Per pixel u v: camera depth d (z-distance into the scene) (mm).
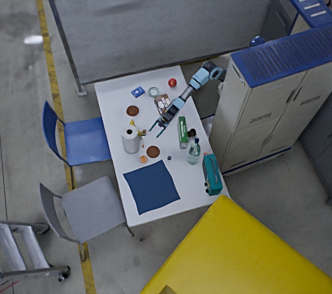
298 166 3360
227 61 3929
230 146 2635
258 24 3563
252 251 1718
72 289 2841
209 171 2355
